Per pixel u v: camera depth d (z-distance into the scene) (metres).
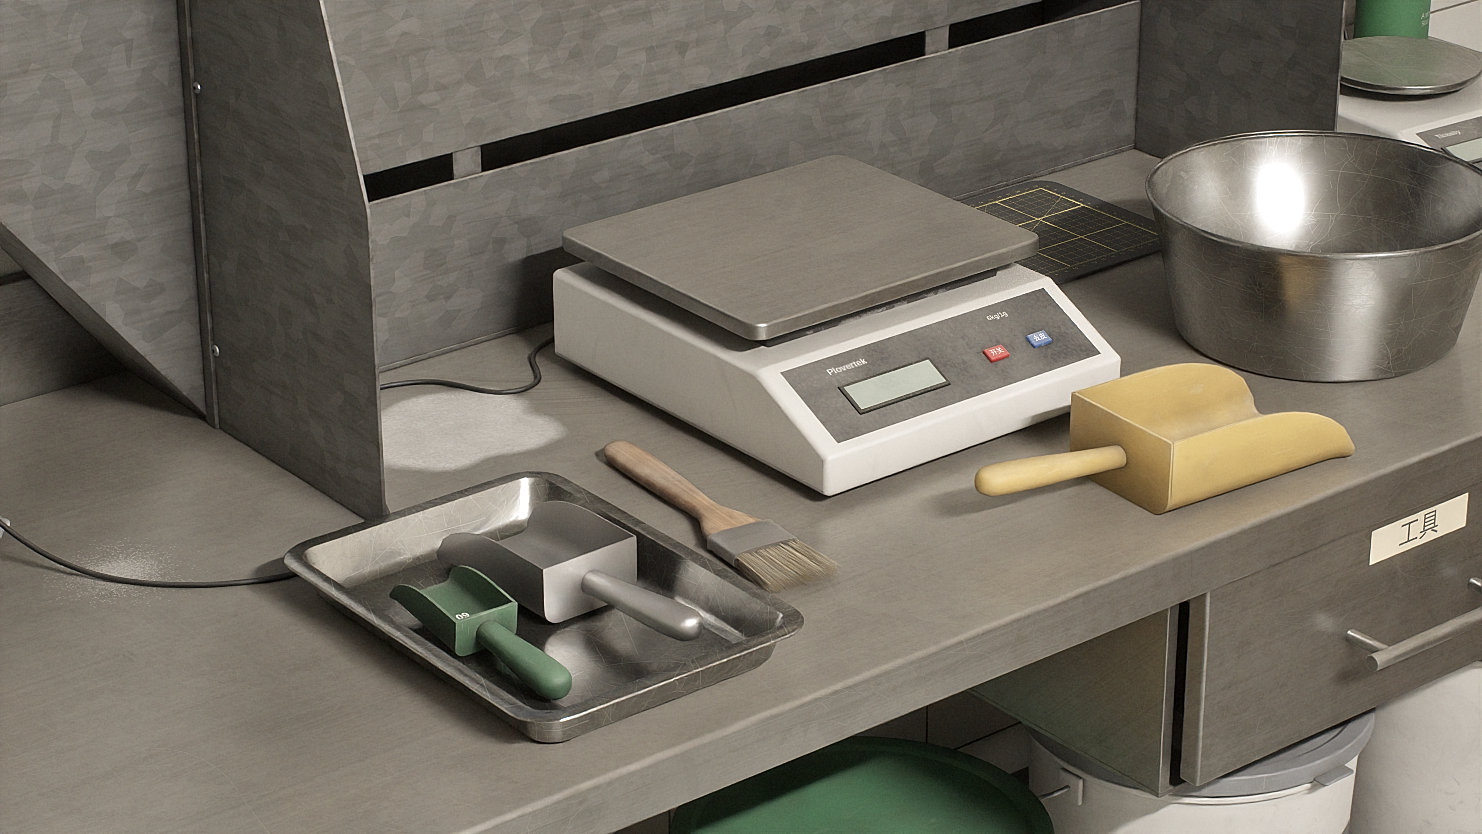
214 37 2.260
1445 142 2.801
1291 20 2.735
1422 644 2.387
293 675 2.074
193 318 2.373
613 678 2.066
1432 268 2.422
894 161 2.745
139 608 2.155
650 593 2.088
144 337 2.355
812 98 2.668
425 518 2.213
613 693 1.990
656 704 2.031
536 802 1.938
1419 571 2.432
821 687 2.058
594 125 2.694
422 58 2.423
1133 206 2.793
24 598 2.168
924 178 2.772
